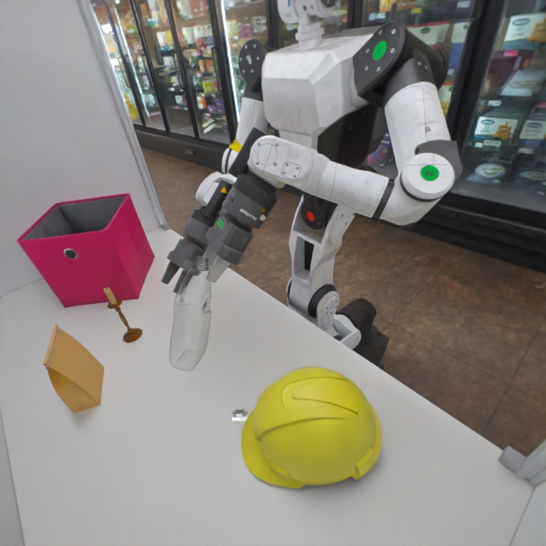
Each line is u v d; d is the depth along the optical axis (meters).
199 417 0.716
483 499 0.543
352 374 0.762
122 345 0.917
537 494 0.517
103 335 0.957
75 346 0.759
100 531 0.565
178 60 3.544
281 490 0.586
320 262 1.014
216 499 0.585
